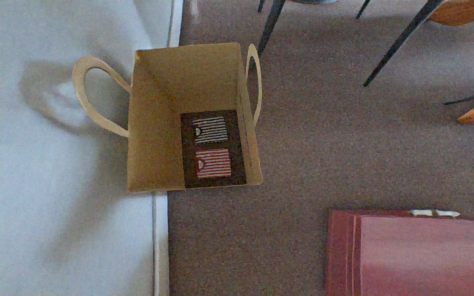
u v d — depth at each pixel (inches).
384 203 23.17
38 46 7.75
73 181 9.36
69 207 8.98
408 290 14.98
